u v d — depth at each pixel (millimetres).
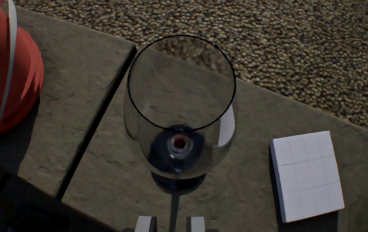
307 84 898
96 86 410
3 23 318
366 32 977
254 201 339
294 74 914
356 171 343
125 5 1055
